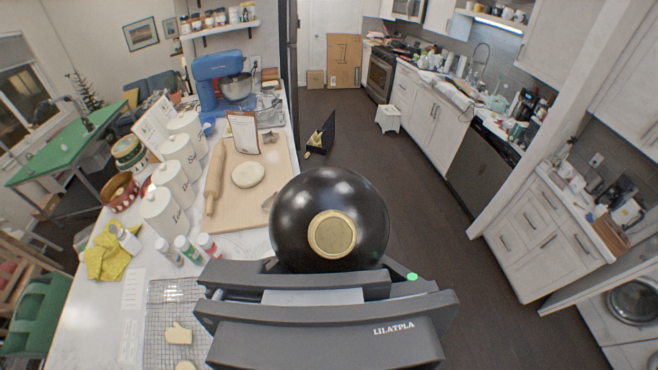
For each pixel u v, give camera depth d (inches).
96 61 72.40
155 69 97.58
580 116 30.53
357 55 131.30
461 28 68.10
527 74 51.30
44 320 9.83
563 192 33.36
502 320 44.59
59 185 56.20
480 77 70.56
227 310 2.56
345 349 2.17
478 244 64.13
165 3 71.78
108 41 69.06
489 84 70.13
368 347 2.17
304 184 4.19
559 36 29.55
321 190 4.05
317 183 4.15
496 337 41.26
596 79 21.97
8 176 33.52
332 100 129.74
